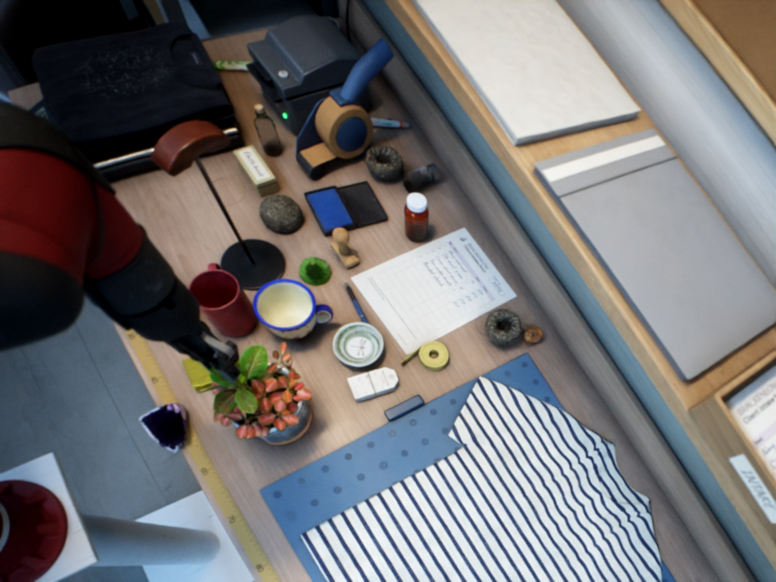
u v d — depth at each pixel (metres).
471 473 0.819
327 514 0.737
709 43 0.416
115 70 0.711
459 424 0.831
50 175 0.270
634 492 0.910
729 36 0.403
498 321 0.879
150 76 0.726
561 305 0.886
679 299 0.453
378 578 0.732
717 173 0.502
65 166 0.283
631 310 0.445
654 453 0.885
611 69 0.529
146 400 1.476
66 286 0.265
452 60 0.460
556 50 0.495
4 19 0.939
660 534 0.909
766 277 0.515
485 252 0.948
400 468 0.788
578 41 0.510
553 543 0.831
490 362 0.891
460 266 0.923
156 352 0.721
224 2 1.007
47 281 0.253
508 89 0.458
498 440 0.848
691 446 0.809
